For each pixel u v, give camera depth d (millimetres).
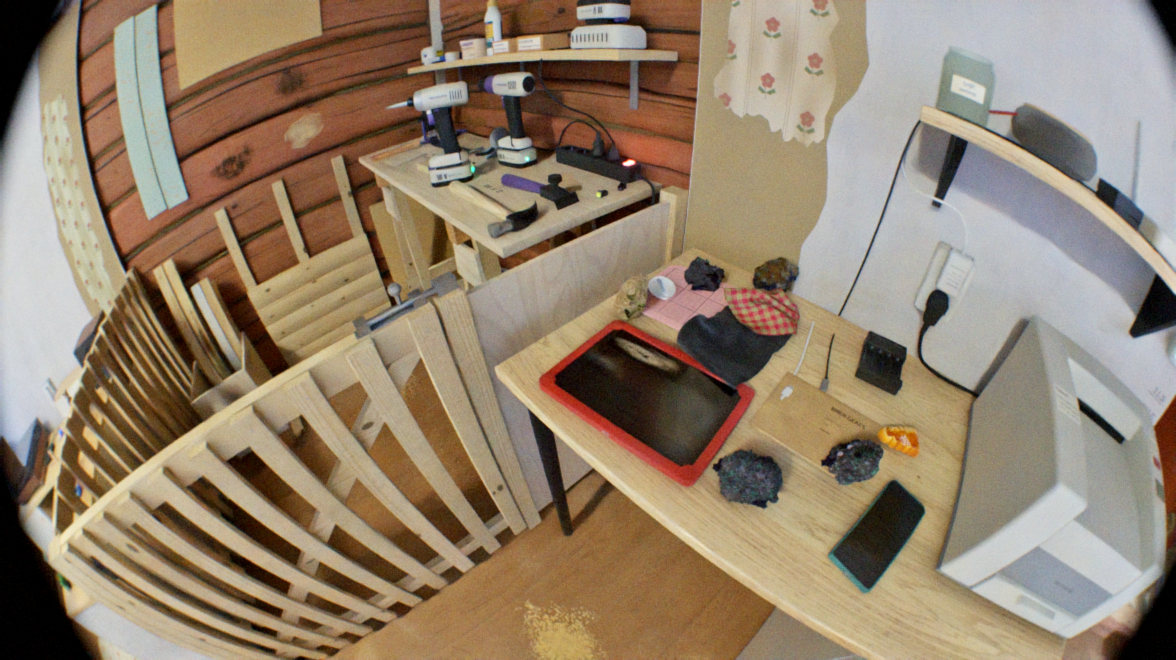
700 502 399
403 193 1274
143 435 505
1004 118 303
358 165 1378
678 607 830
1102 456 157
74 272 404
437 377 545
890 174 496
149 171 642
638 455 447
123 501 161
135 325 737
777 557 335
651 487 417
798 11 462
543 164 1031
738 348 575
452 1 1145
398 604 782
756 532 363
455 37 1252
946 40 316
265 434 353
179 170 758
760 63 564
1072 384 213
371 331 448
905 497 356
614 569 931
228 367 1115
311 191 1267
